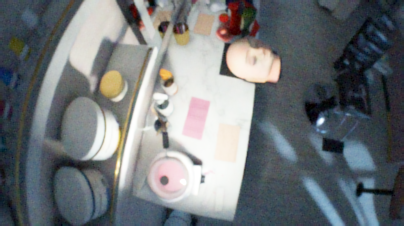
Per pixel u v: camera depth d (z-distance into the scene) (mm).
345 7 1772
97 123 239
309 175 1481
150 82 700
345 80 1047
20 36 104
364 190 1270
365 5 2373
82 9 132
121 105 347
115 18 355
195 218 1371
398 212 582
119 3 333
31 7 105
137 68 369
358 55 959
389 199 1258
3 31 64
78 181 213
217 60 786
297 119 1631
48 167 203
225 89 750
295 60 1808
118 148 324
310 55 1835
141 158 674
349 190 1400
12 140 88
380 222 1172
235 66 585
